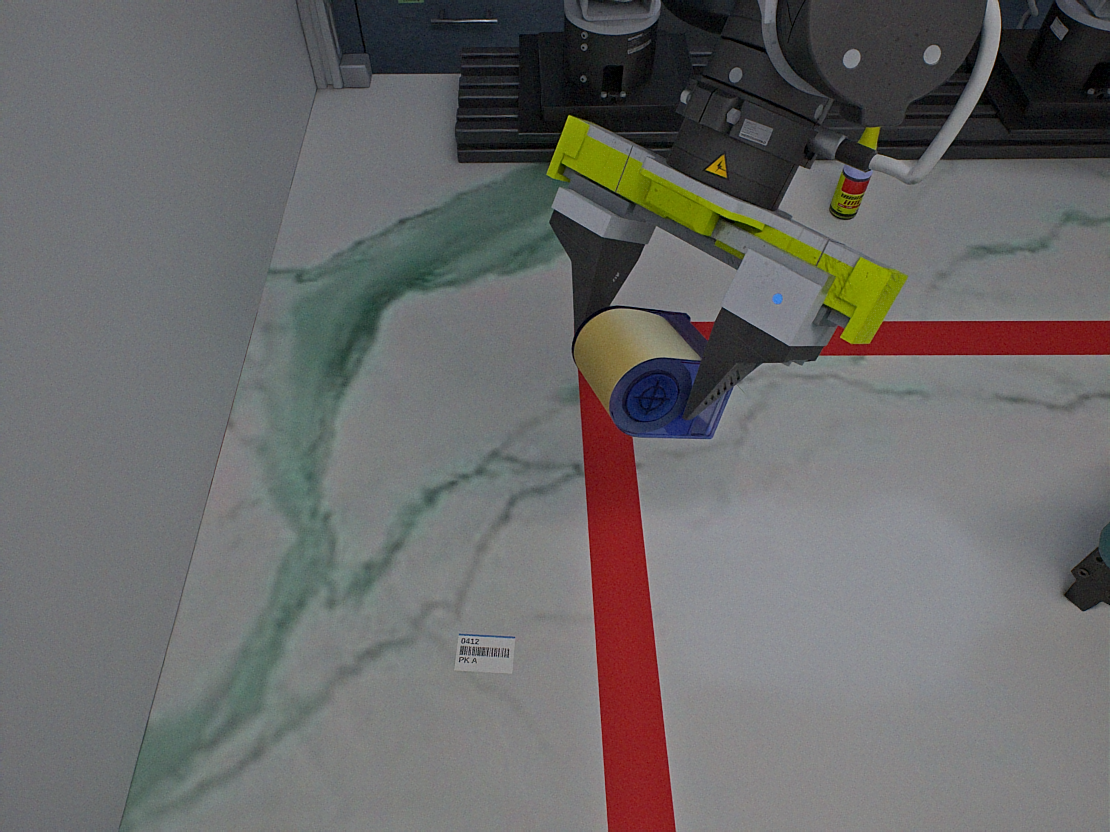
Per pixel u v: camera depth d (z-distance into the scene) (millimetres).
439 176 840
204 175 612
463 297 737
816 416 660
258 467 628
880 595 568
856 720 517
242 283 689
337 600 563
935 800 489
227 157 659
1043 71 845
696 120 342
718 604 563
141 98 515
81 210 446
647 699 524
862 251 776
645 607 561
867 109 286
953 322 722
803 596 567
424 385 676
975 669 537
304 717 516
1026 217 807
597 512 605
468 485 619
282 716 517
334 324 717
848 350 702
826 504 611
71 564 432
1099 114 828
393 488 617
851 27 274
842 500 613
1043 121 824
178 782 493
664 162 380
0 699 374
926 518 604
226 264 654
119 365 484
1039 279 755
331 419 655
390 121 897
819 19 272
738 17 342
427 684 529
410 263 763
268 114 762
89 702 448
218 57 642
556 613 558
